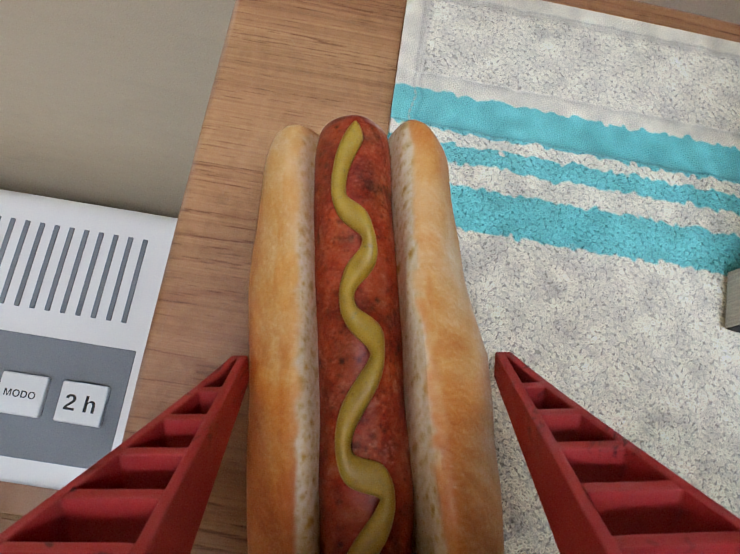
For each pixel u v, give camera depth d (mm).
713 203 214
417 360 139
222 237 192
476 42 222
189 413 128
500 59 221
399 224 156
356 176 152
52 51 359
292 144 157
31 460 409
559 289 197
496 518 137
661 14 242
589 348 192
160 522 87
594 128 217
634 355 193
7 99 424
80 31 336
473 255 197
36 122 454
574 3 238
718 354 197
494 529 134
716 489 183
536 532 173
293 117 208
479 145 209
